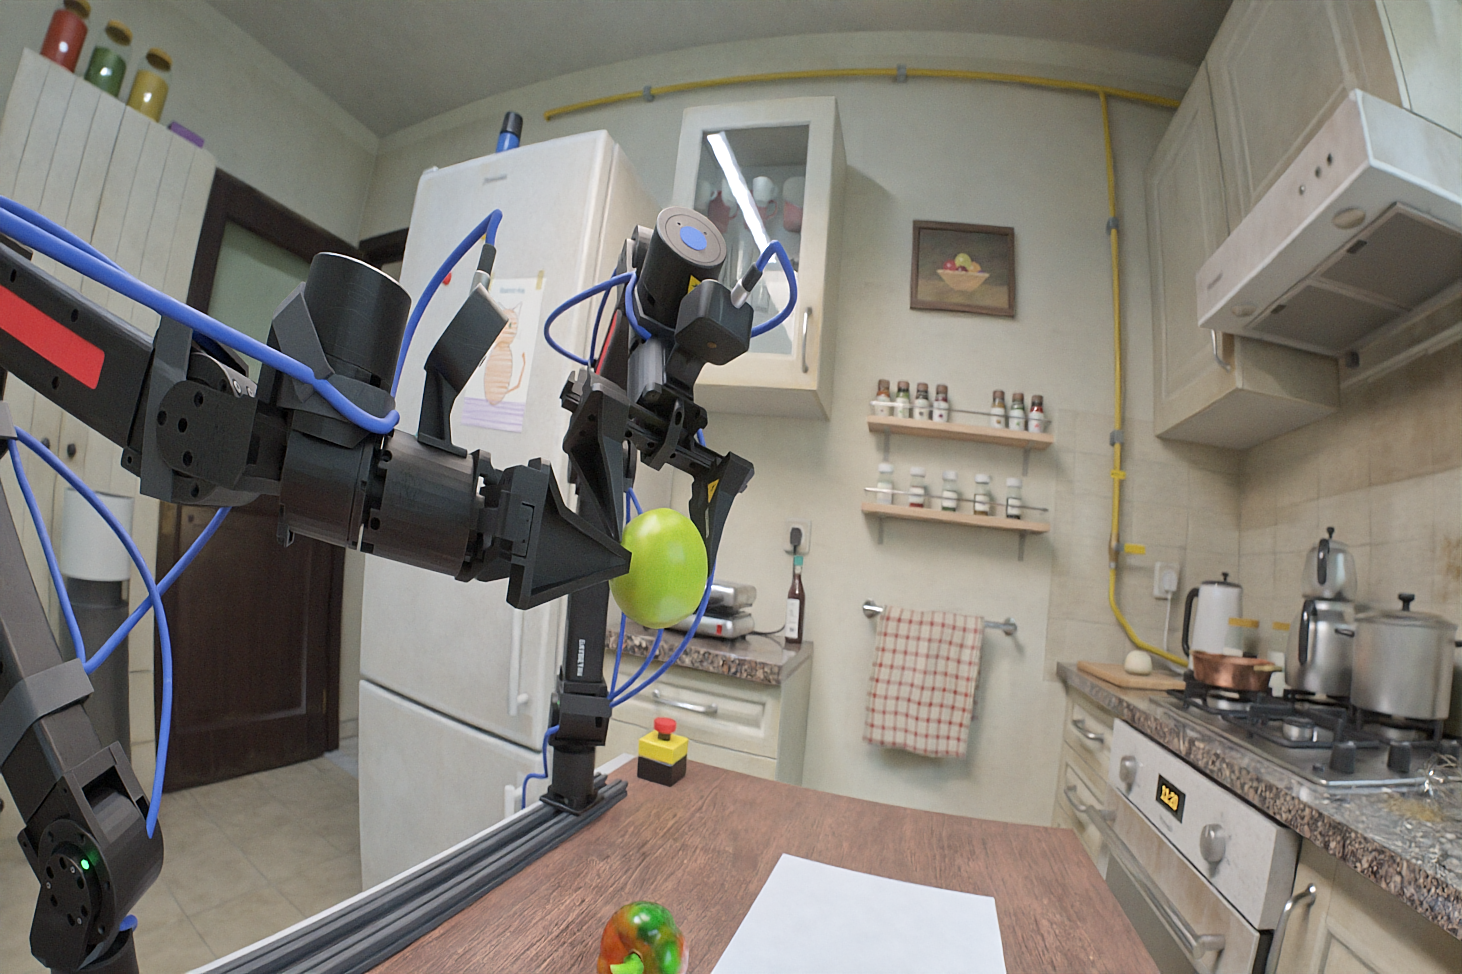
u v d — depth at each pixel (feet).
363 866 4.326
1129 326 5.092
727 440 6.055
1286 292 2.680
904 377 5.640
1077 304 5.241
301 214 6.831
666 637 4.640
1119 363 4.974
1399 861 0.934
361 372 0.794
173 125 3.894
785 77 6.052
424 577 4.251
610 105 6.773
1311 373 3.212
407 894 1.487
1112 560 4.895
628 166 4.504
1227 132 3.295
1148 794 2.774
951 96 5.683
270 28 5.268
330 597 7.767
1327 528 2.769
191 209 4.219
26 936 1.873
